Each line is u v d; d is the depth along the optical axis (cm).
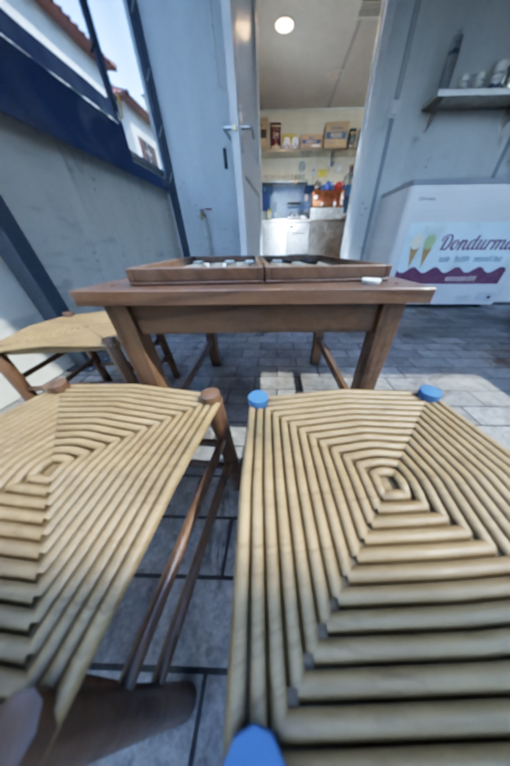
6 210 68.1
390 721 10.2
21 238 72.2
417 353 111.1
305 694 11.1
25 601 14.2
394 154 167.5
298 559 15.5
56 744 10.5
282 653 12.2
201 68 144.8
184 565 38.1
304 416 28.7
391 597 13.8
